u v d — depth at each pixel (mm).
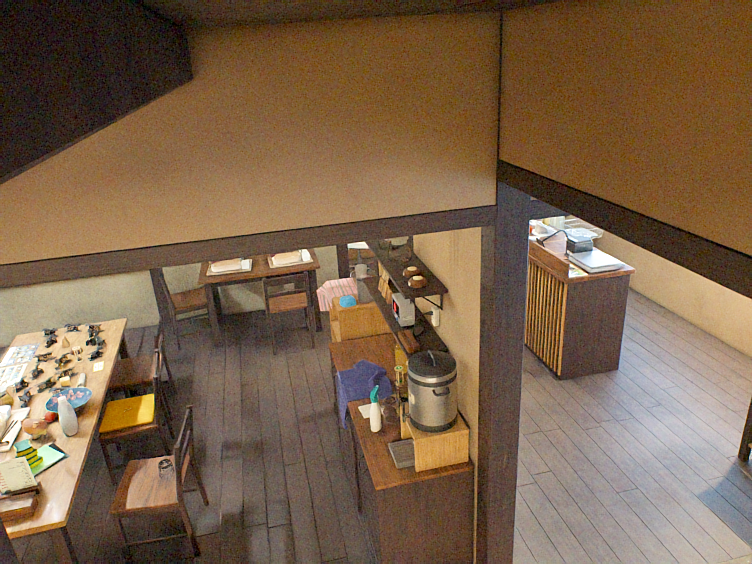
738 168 922
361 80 1626
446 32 1631
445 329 2611
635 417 3977
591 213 1337
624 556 2927
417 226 1824
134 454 3929
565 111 1394
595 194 1319
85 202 1580
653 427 3865
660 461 3556
